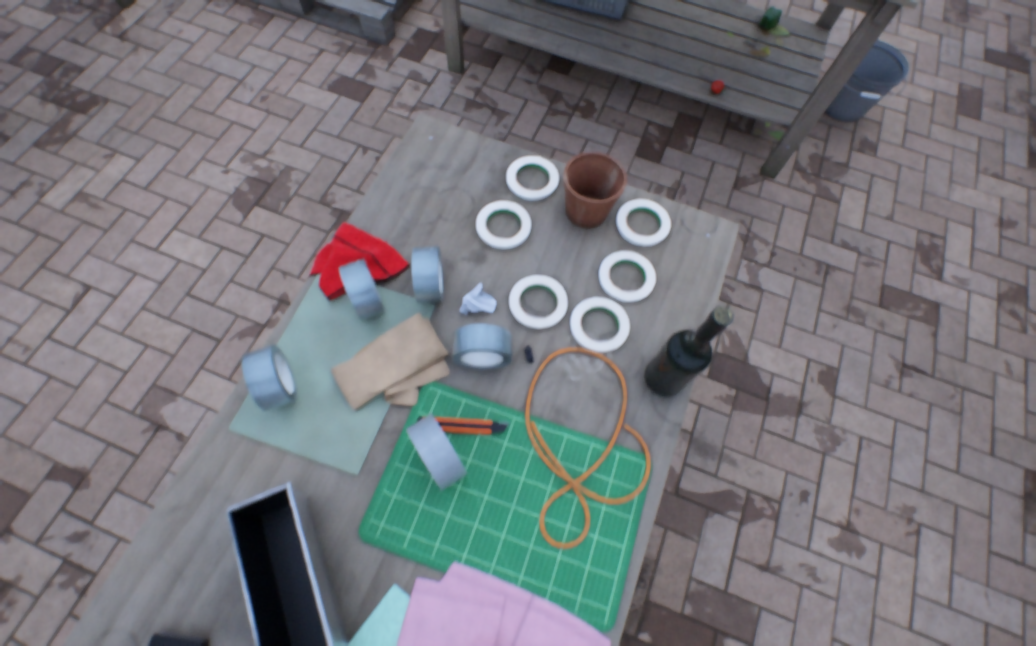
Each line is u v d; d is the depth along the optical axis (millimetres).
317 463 924
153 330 1847
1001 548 1693
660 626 1556
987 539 1703
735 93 2121
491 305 1053
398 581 856
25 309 1856
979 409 1883
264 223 2047
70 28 2420
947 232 2193
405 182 1178
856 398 1875
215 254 1983
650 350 1043
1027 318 2046
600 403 994
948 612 1610
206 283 1932
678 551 1642
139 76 2320
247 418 947
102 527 1588
